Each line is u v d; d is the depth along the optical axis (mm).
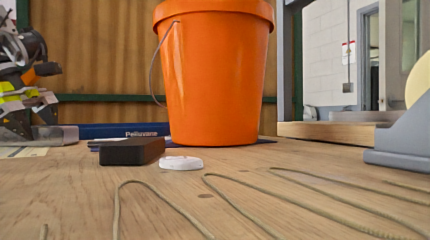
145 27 1328
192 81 538
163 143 480
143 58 1326
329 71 3747
